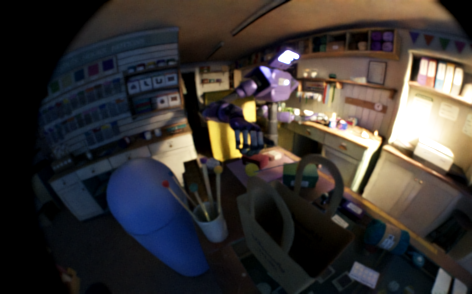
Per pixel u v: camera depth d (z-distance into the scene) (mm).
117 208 437
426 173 887
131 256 932
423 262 266
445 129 833
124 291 612
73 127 770
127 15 463
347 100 1728
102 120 1067
